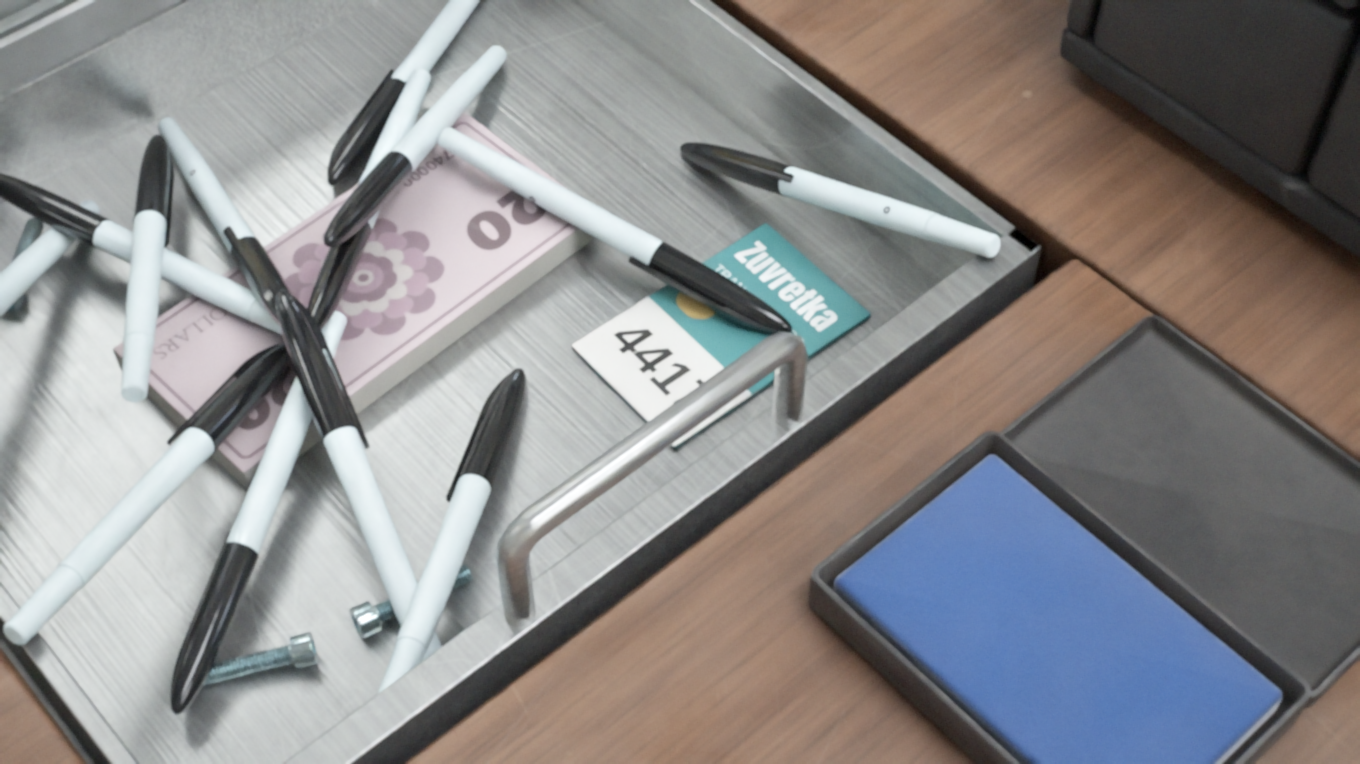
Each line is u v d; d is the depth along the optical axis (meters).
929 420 0.521
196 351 0.579
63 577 0.487
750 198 0.636
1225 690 0.453
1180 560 0.489
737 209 0.633
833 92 0.618
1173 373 0.528
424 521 0.553
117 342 0.596
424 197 0.621
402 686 0.472
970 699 0.451
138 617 0.533
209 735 0.509
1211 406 0.521
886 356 0.540
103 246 0.596
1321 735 0.461
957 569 0.474
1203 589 0.484
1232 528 0.495
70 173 0.643
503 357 0.593
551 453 0.569
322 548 0.547
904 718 0.463
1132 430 0.516
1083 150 0.588
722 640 0.477
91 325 0.600
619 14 0.681
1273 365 0.534
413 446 0.571
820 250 0.622
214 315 0.588
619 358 0.590
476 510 0.538
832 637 0.478
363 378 0.573
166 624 0.531
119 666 0.523
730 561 0.492
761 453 0.518
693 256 0.620
